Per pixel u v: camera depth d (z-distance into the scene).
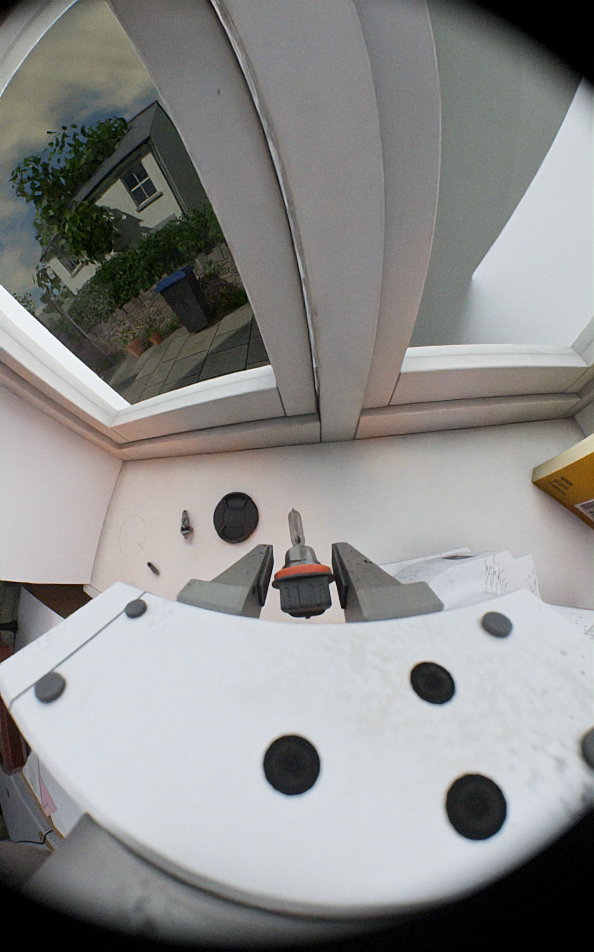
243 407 0.237
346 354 0.137
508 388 0.124
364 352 0.131
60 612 0.274
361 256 0.073
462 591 0.077
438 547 0.146
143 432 0.317
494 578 0.070
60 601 0.313
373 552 0.175
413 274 0.079
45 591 0.317
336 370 0.153
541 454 0.113
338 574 0.066
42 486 0.244
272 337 0.147
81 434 0.315
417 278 0.080
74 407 0.256
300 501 0.237
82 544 0.296
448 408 0.167
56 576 0.230
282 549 0.216
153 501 0.327
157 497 0.328
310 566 0.071
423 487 0.182
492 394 0.139
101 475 0.366
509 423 0.154
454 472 0.171
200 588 0.053
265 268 0.099
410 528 0.169
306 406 0.221
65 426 0.290
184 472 0.332
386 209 0.053
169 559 0.259
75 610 0.310
